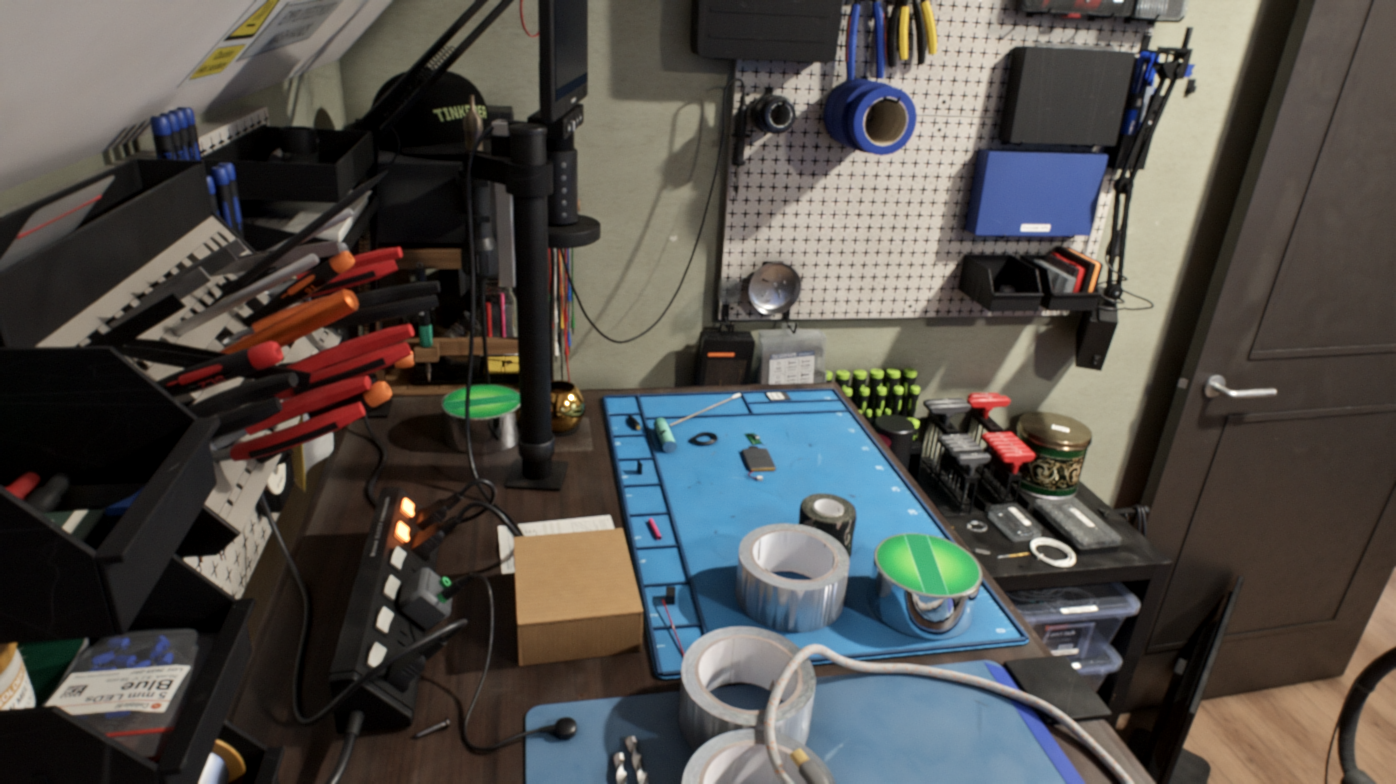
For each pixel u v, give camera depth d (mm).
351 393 478
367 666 639
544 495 961
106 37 432
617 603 729
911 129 1440
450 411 1030
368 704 632
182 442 361
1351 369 1975
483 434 1026
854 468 1052
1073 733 676
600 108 1501
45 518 282
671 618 779
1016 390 1925
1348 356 1955
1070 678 733
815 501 883
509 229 926
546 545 800
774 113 1540
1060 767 649
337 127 1365
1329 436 2053
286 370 463
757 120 1486
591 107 1497
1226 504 2064
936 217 1686
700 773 569
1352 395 2012
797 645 756
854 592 829
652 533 900
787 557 846
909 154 1621
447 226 1167
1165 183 1777
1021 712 698
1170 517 2035
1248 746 2240
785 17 1411
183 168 610
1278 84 1634
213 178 656
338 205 531
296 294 564
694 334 1716
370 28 1381
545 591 739
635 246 1617
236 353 411
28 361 355
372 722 639
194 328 499
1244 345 1863
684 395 1216
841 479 1025
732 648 694
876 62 1508
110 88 504
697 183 1589
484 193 1095
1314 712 2366
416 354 1198
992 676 734
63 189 539
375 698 631
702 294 1684
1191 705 1748
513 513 924
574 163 942
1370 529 2242
